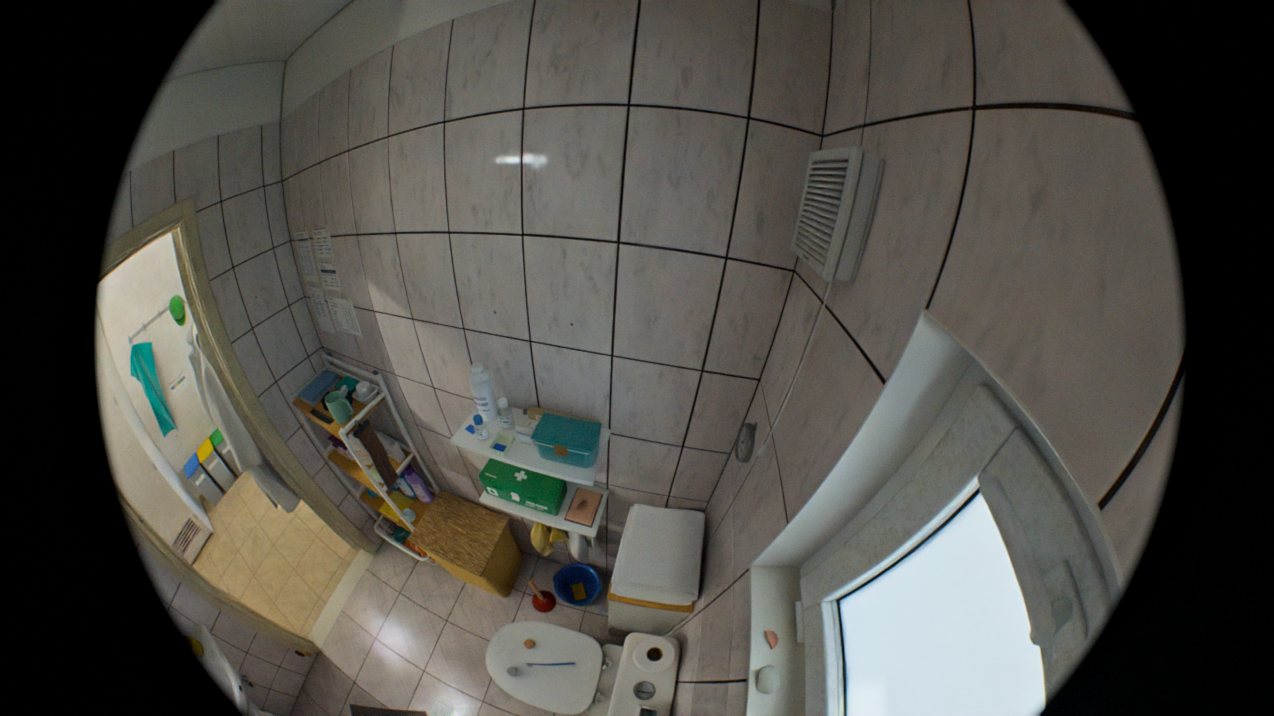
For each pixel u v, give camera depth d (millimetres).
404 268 682
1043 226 69
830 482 306
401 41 374
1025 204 81
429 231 621
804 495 343
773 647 307
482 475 841
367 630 798
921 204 191
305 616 636
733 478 707
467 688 751
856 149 241
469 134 495
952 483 177
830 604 299
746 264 549
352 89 431
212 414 466
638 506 860
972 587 115
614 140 477
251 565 621
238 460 553
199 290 321
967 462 166
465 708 648
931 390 225
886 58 191
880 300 259
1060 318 63
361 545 1141
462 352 784
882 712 105
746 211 501
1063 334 61
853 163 249
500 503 864
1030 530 76
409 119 481
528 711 727
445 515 1156
